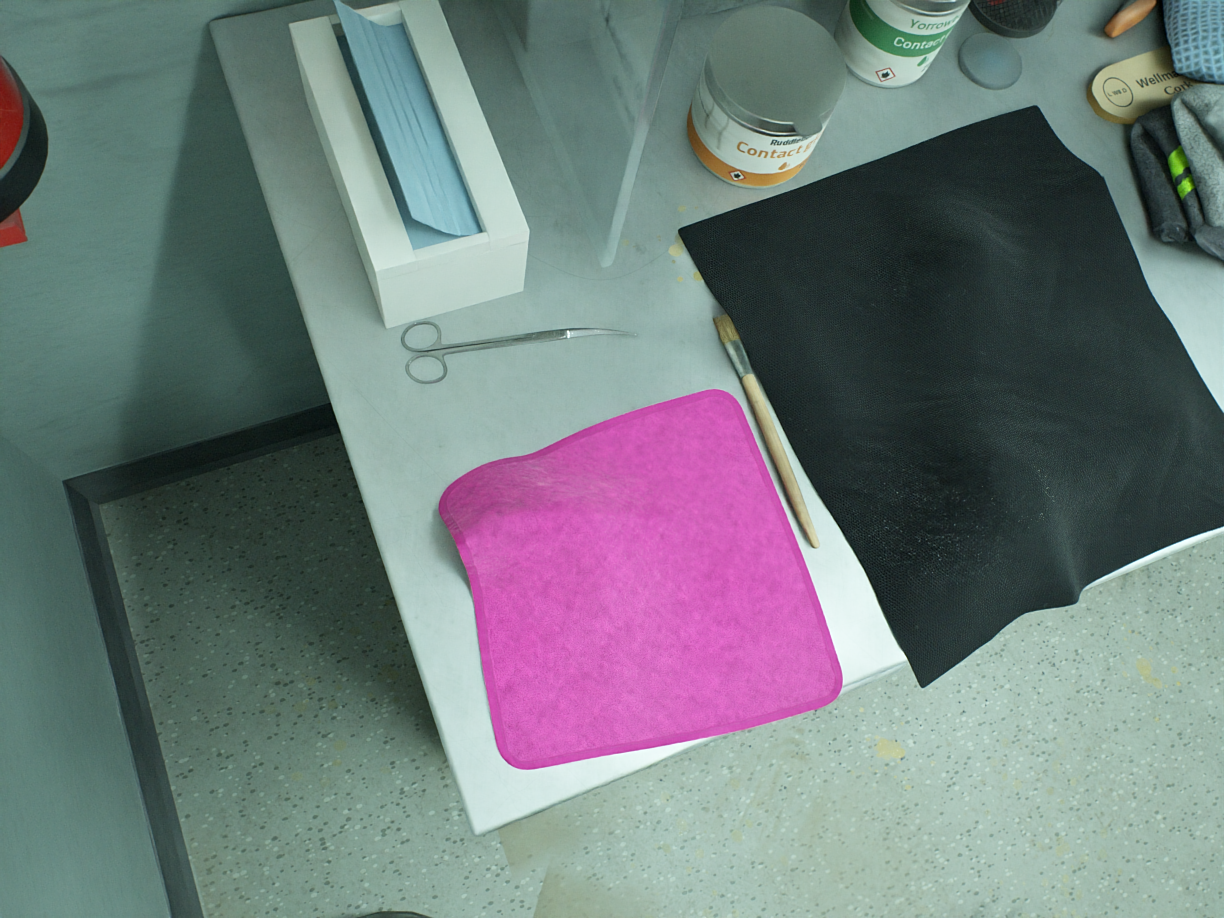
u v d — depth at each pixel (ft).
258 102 2.481
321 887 4.683
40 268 3.237
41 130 2.208
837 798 5.129
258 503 5.191
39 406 4.046
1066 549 2.319
